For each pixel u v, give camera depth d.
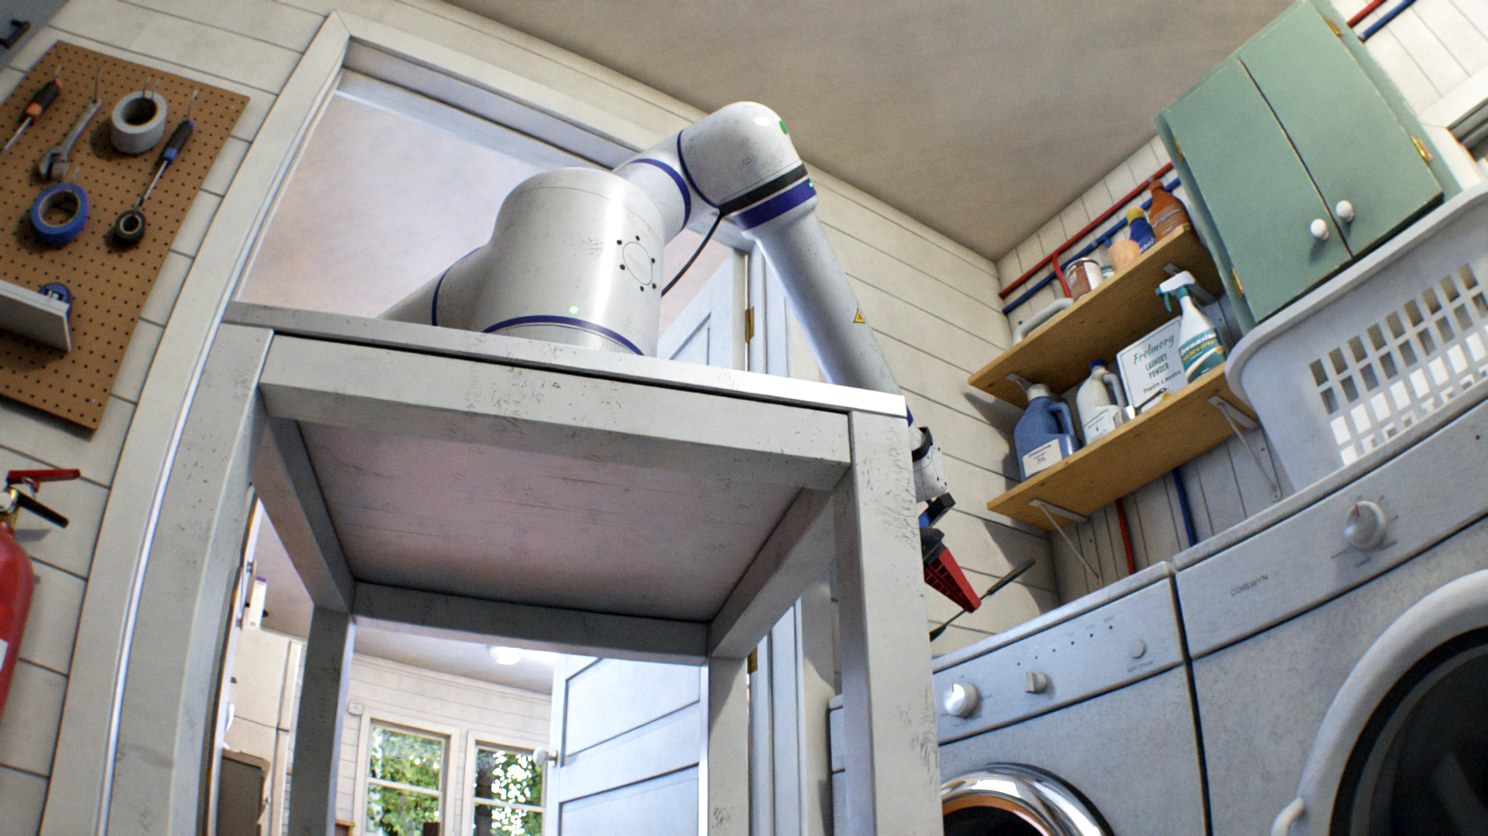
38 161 1.002
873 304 2.118
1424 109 1.355
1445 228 0.806
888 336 2.098
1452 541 0.651
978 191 2.324
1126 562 1.883
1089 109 2.056
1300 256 1.331
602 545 0.658
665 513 0.612
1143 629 0.982
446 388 0.438
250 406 0.401
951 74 1.988
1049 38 1.876
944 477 1.399
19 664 0.765
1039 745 1.066
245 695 3.522
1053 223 2.398
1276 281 1.372
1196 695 0.910
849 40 1.910
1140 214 1.967
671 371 0.481
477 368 0.450
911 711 0.417
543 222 0.681
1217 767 0.830
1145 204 2.078
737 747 0.749
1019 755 1.089
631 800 1.842
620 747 1.954
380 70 1.621
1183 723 0.892
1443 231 0.808
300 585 5.374
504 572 0.706
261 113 1.353
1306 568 0.809
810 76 2.002
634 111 1.944
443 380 0.440
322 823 0.606
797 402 0.495
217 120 1.264
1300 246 1.335
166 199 1.150
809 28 1.882
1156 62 1.903
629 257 0.694
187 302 1.121
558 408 0.451
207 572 0.352
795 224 1.245
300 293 2.870
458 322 0.698
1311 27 1.351
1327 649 0.758
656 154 1.243
